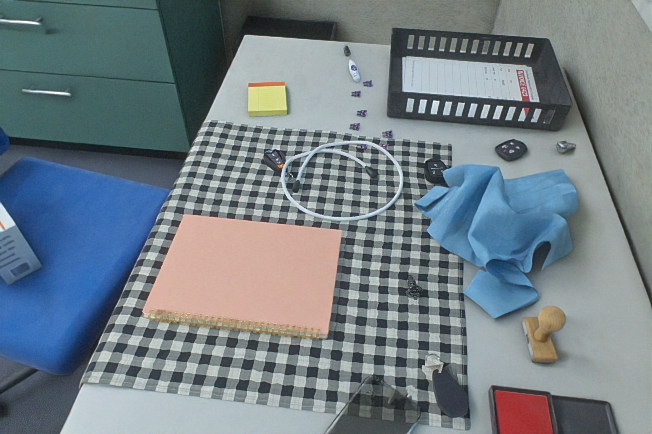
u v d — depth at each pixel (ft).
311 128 3.264
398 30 3.757
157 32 5.148
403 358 2.178
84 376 2.109
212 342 2.219
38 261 3.415
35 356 3.054
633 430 1.993
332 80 3.647
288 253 2.517
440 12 6.578
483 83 3.602
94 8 5.038
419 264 2.527
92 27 5.192
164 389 2.072
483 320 2.320
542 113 3.182
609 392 2.097
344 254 2.562
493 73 3.693
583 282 2.473
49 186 3.994
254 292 2.355
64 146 6.782
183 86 5.809
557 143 3.116
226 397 2.053
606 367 2.172
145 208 3.849
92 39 5.294
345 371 2.137
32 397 4.522
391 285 2.438
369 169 2.939
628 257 2.583
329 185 2.901
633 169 2.807
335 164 3.025
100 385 2.084
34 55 5.520
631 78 2.925
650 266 2.554
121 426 1.974
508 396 2.031
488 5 6.443
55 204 3.863
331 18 6.807
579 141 3.215
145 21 5.075
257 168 2.990
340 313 2.328
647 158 2.677
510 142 3.132
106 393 2.062
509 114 3.355
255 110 3.317
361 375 2.126
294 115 3.356
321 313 2.283
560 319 2.051
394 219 2.730
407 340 2.240
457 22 6.647
